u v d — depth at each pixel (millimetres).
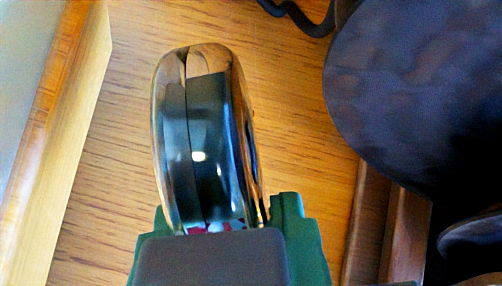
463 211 347
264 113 385
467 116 245
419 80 227
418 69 221
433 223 364
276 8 399
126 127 374
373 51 216
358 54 220
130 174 366
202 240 153
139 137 373
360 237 357
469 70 214
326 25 335
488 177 296
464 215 368
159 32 393
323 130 386
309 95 392
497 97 227
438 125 257
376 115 260
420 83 229
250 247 148
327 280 191
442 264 358
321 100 392
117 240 354
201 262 144
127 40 390
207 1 403
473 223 260
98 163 366
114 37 389
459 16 188
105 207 359
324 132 386
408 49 210
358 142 289
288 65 396
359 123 270
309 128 386
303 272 195
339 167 381
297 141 383
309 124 386
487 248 289
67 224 354
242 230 156
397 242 336
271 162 377
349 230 364
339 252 366
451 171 298
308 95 392
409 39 205
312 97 392
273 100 388
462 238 282
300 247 208
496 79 216
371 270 352
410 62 217
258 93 389
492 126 248
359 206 363
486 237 274
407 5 188
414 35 202
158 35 393
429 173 306
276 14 400
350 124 273
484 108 236
